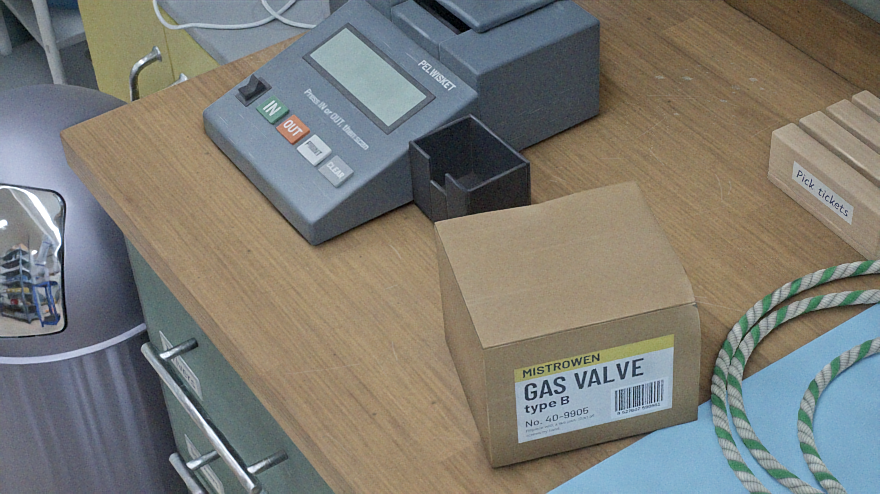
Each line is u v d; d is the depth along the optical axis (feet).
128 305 5.511
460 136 4.246
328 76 4.440
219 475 5.046
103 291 5.436
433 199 4.173
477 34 4.323
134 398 5.760
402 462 3.646
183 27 5.779
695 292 4.012
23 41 9.663
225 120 4.473
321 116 4.360
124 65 6.749
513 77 4.268
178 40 5.971
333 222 4.177
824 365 3.779
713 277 4.050
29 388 5.601
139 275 4.844
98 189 4.537
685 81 4.685
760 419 3.663
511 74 4.258
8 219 5.335
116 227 5.433
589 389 3.514
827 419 3.652
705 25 4.896
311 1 5.847
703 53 4.786
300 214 4.169
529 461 3.627
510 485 3.577
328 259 4.183
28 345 5.460
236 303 4.076
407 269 4.137
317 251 4.209
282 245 4.235
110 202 4.476
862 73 4.567
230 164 4.509
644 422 3.627
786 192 4.271
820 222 4.185
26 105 5.575
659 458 3.593
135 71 6.228
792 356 3.807
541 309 3.439
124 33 6.549
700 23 4.906
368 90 4.354
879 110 4.262
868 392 3.707
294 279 4.132
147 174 4.495
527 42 4.281
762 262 4.082
